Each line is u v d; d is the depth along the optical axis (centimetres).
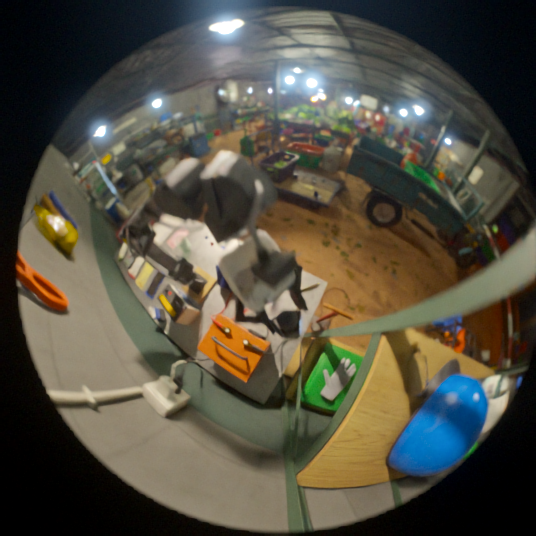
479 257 175.9
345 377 52.5
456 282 156.1
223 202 15.2
